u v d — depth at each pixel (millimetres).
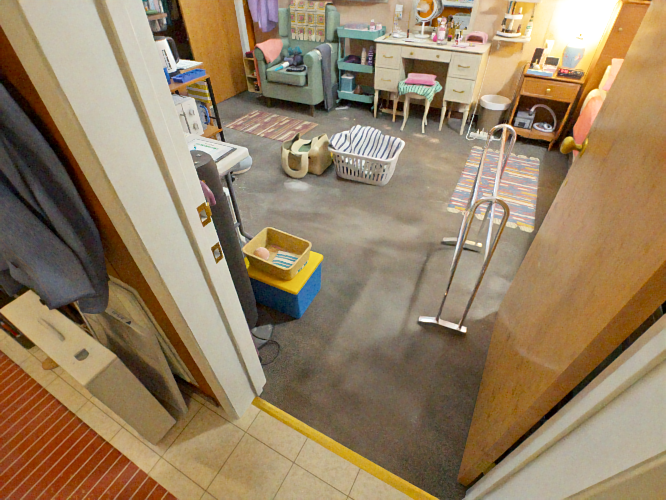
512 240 2146
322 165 2737
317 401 1415
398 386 1458
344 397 1426
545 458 652
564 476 554
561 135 3029
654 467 374
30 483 1185
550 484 591
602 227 672
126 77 562
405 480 1200
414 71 3506
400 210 2391
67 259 667
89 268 723
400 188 2599
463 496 1161
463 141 3187
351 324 1695
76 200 682
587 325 580
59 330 1042
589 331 564
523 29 2864
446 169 2805
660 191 485
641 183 559
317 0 3517
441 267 1978
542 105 2947
